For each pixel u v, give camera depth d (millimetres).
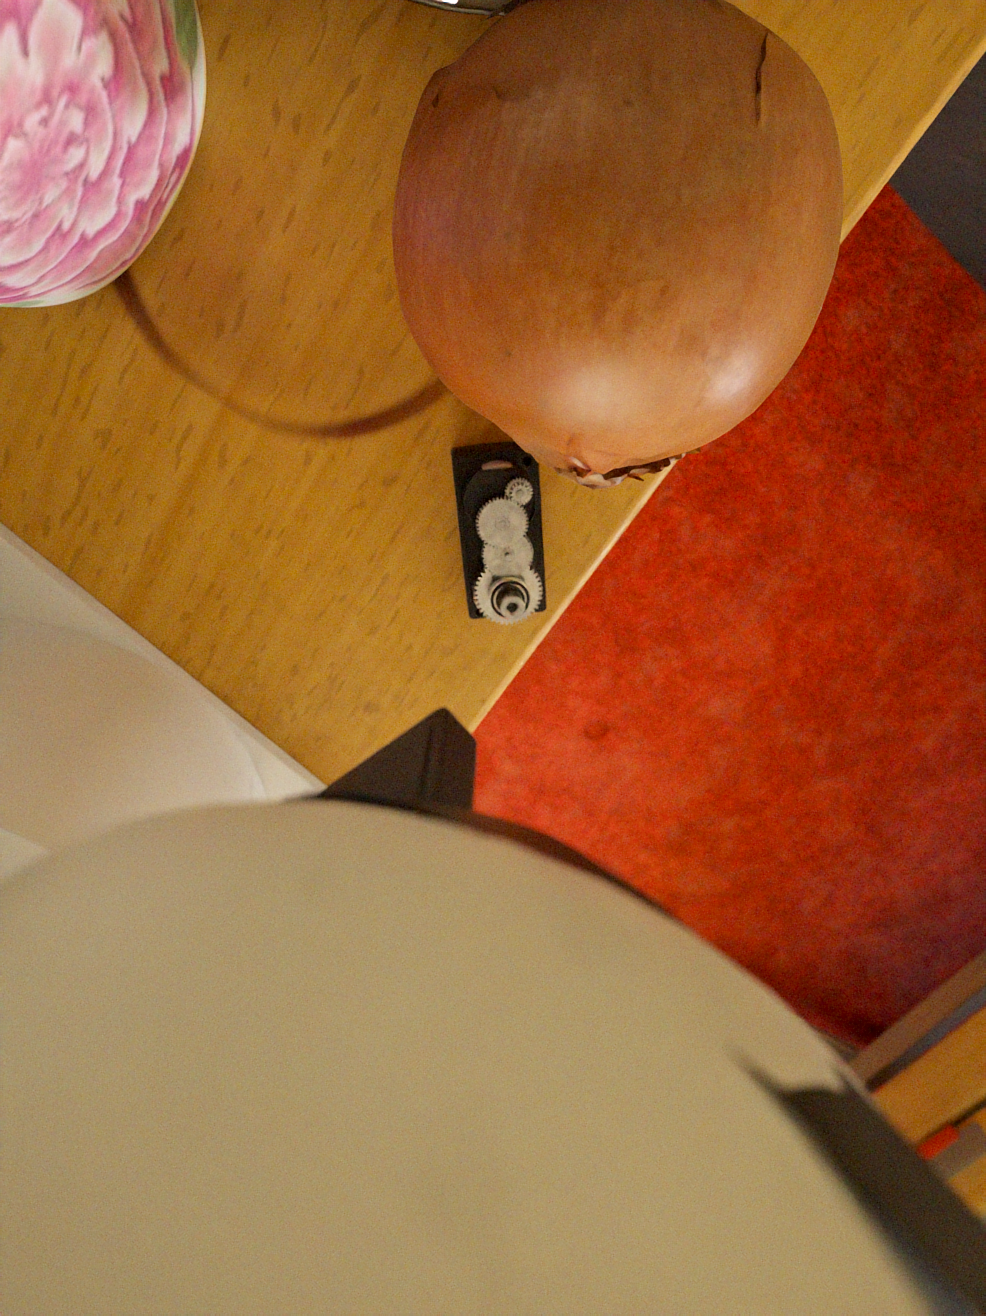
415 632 199
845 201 164
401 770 58
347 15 141
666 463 144
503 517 166
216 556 184
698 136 94
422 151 109
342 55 143
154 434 170
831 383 1023
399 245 117
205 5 138
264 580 188
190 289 158
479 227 103
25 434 167
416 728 63
